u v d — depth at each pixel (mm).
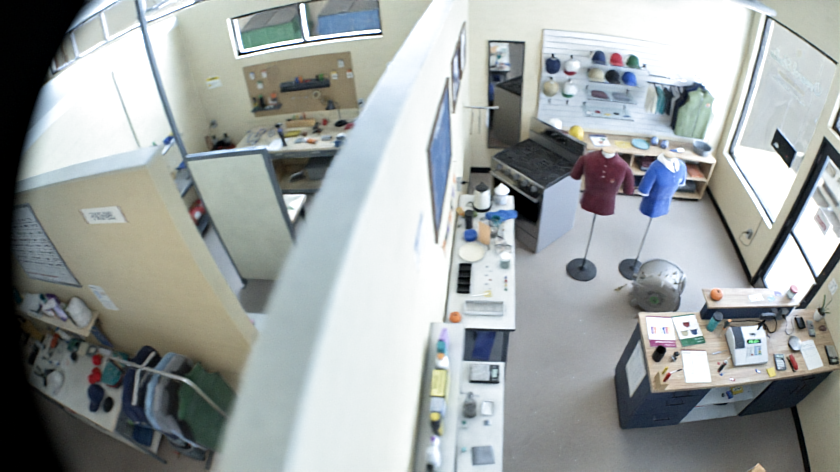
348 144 1277
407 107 1584
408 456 1764
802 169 3344
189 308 2063
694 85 4496
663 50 4309
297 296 865
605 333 4069
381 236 1317
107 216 1531
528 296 4392
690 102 4493
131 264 1805
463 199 4034
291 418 674
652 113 4960
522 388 3681
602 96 4600
